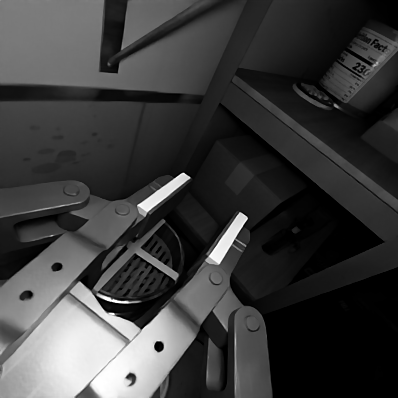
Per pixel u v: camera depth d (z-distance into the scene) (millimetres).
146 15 268
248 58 440
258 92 351
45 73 252
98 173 439
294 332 1552
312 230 653
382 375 1416
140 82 335
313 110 413
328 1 450
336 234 1822
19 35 215
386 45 423
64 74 265
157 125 433
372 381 1426
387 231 298
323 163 322
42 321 55
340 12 505
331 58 662
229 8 328
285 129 341
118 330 61
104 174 452
